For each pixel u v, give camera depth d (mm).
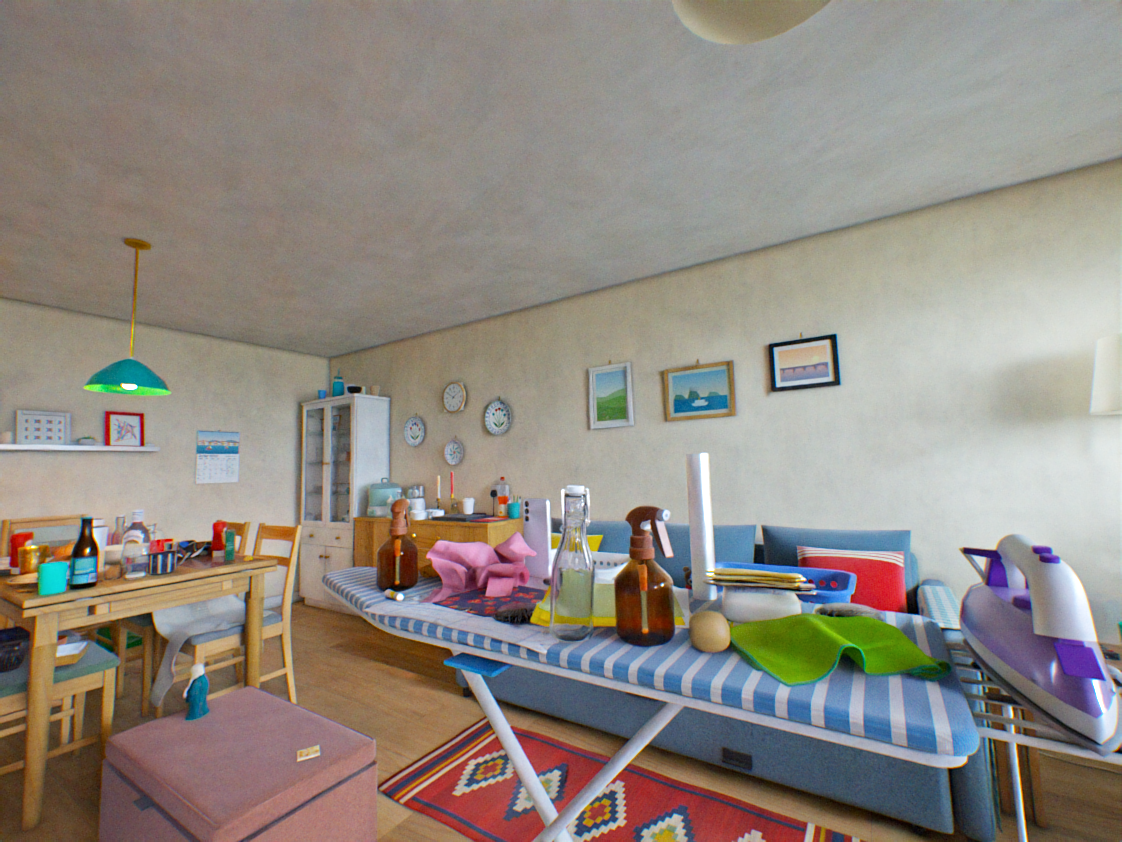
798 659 550
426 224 2298
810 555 2111
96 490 3341
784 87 1523
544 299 3360
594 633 682
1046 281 2034
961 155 1893
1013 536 587
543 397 3399
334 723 1444
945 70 1475
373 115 1590
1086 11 1292
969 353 2156
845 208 2265
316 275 2845
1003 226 2120
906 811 1441
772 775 1638
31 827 1602
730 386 2693
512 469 3509
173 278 2828
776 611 684
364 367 4532
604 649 621
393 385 4289
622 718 1943
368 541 3691
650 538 655
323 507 4157
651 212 2250
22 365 3093
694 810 1587
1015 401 2063
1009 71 1486
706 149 1812
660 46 1361
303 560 4271
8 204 2034
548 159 1843
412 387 4151
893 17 1293
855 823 1517
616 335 3117
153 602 1885
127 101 1502
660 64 1422
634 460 2996
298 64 1385
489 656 689
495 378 3650
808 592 715
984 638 563
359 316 3605
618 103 1570
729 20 1010
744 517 2626
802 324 2530
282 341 4209
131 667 2964
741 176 1989
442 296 3245
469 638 702
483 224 2314
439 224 2302
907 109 1635
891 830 1484
